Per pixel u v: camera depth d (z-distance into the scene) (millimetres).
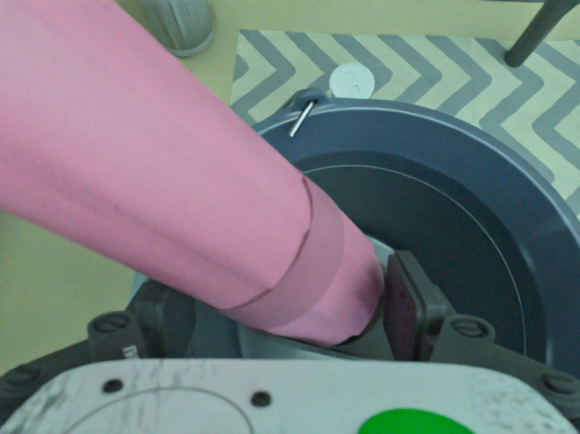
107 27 82
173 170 92
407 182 386
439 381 82
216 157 99
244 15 618
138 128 85
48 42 72
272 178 114
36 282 530
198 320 370
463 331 111
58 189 83
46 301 524
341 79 483
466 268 415
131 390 78
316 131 335
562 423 72
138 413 72
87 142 79
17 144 74
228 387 79
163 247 101
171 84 92
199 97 101
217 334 424
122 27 87
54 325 516
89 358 108
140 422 70
